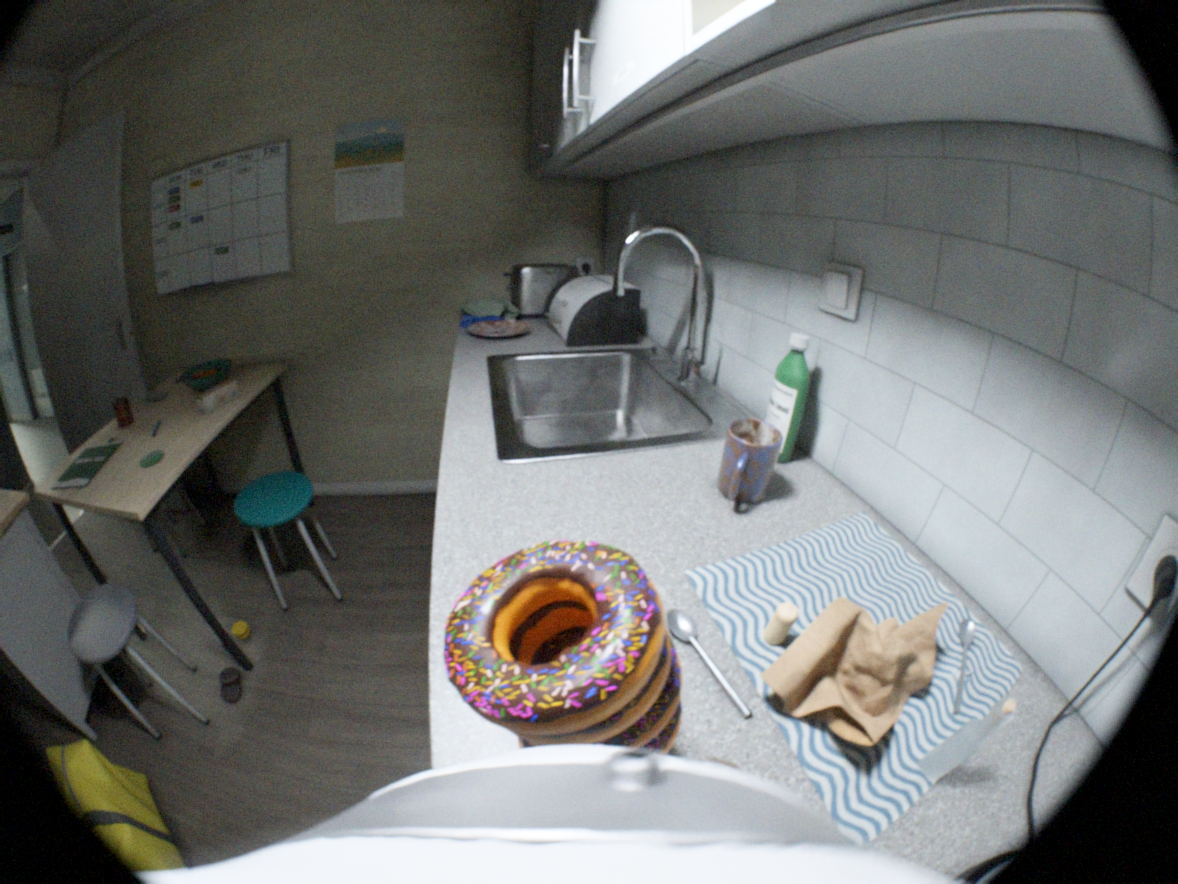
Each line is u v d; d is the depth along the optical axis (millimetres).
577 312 1157
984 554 272
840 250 522
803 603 344
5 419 815
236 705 700
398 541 1601
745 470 499
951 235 321
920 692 198
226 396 1126
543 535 469
